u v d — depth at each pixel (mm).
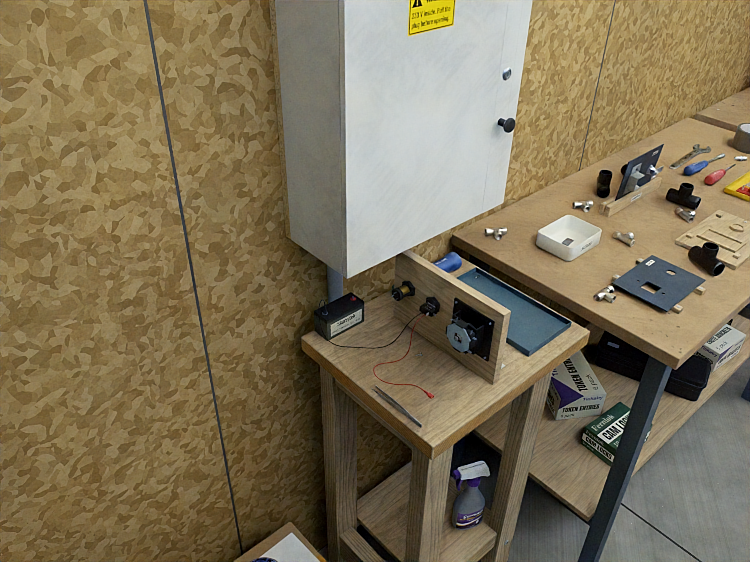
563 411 1913
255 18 1002
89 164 930
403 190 1130
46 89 847
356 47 921
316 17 929
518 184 1728
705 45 2116
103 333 1072
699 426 2300
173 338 1176
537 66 1549
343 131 983
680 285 1420
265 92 1074
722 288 1439
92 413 1129
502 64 1158
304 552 1513
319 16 924
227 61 1003
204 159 1053
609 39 1709
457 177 1218
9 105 826
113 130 931
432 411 1157
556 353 1287
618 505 1620
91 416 1131
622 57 1795
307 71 994
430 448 1099
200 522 1466
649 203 1749
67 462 1140
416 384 1211
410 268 1268
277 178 1172
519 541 1926
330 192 1072
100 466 1195
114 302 1060
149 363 1165
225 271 1187
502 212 1696
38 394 1041
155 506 1343
